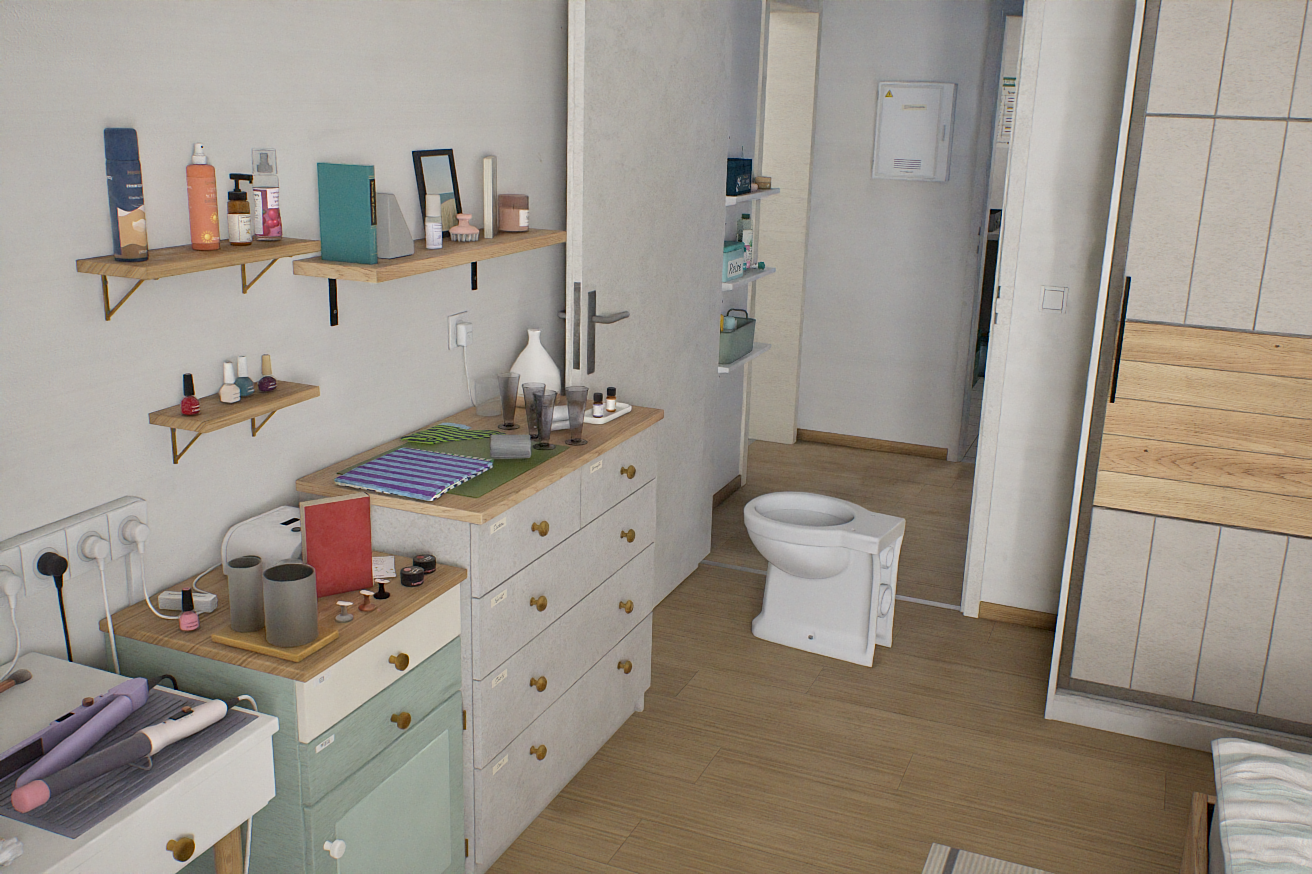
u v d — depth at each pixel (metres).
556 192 3.409
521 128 3.185
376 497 2.422
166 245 2.119
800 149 5.596
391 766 2.193
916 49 5.396
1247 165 2.914
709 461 4.392
